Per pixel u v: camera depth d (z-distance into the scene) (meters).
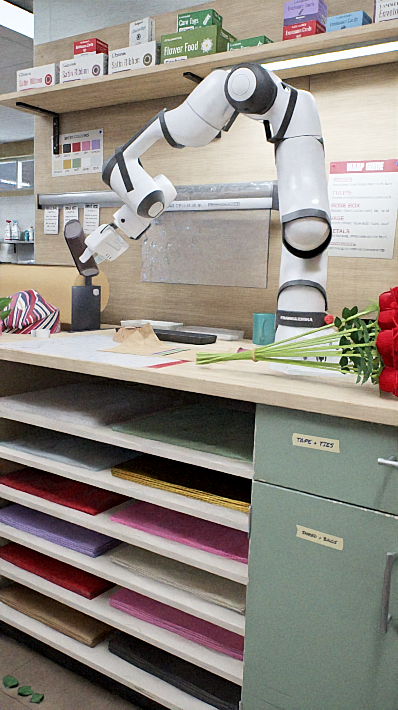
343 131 1.809
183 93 2.091
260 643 1.295
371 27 1.503
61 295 2.118
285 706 1.276
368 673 1.165
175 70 1.851
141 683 1.545
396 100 1.717
